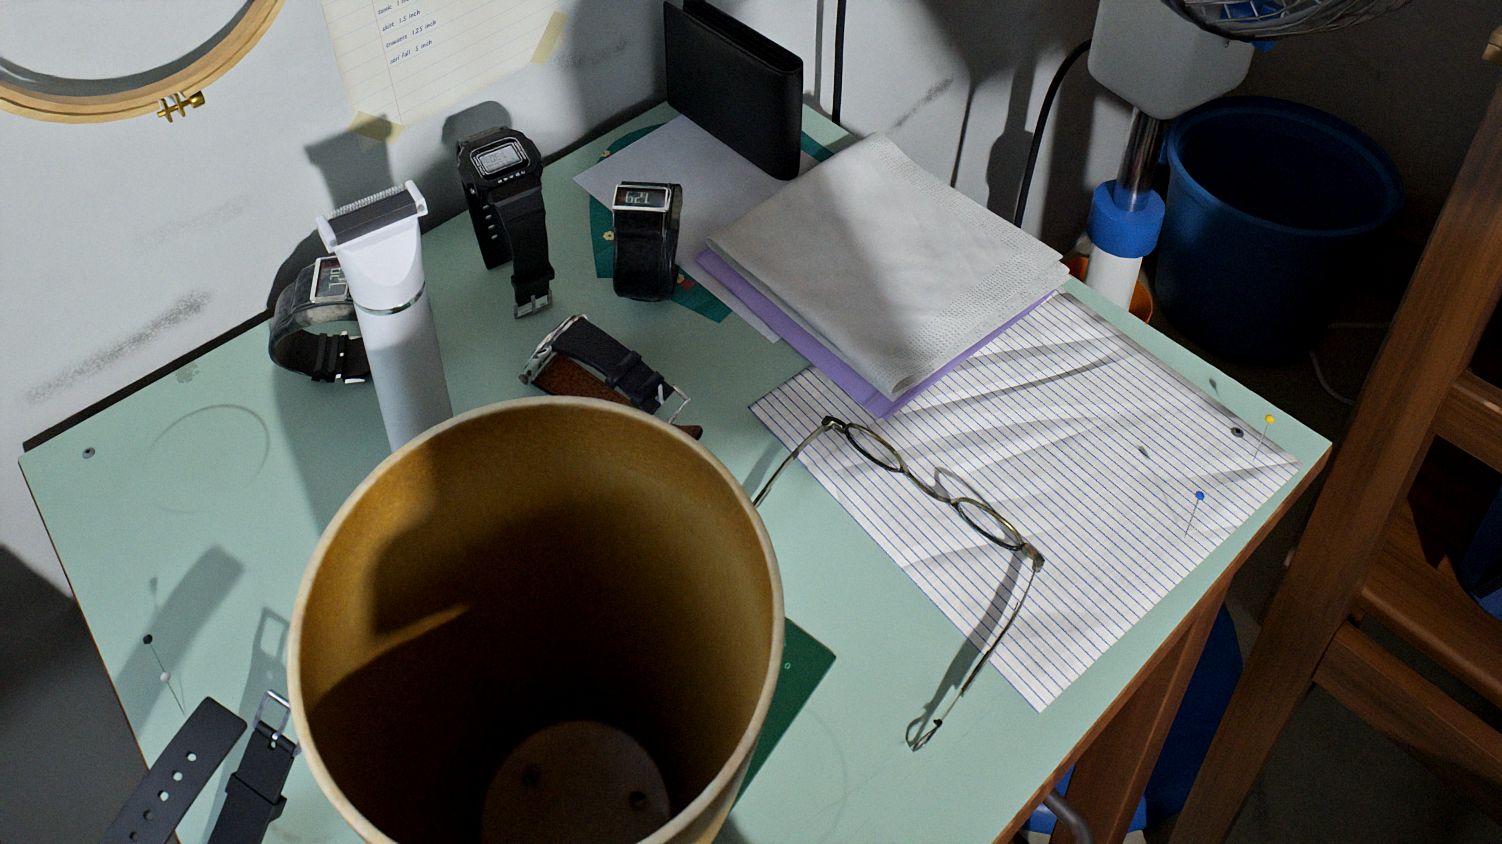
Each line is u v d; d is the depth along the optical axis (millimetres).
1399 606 771
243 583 538
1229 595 1235
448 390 621
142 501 575
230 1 594
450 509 426
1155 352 620
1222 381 603
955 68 1106
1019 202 968
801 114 719
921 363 607
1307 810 1069
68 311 608
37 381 614
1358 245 1335
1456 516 821
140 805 392
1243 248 1361
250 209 655
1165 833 1059
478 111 735
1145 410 590
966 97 1144
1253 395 595
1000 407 596
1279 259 1345
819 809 451
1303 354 1483
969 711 477
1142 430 581
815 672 490
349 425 606
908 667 493
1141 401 595
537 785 455
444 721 438
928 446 579
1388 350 629
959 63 1107
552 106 776
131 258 619
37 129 557
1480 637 753
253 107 629
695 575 424
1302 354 1454
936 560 530
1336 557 731
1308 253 1330
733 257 671
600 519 441
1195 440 575
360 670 394
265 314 693
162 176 611
